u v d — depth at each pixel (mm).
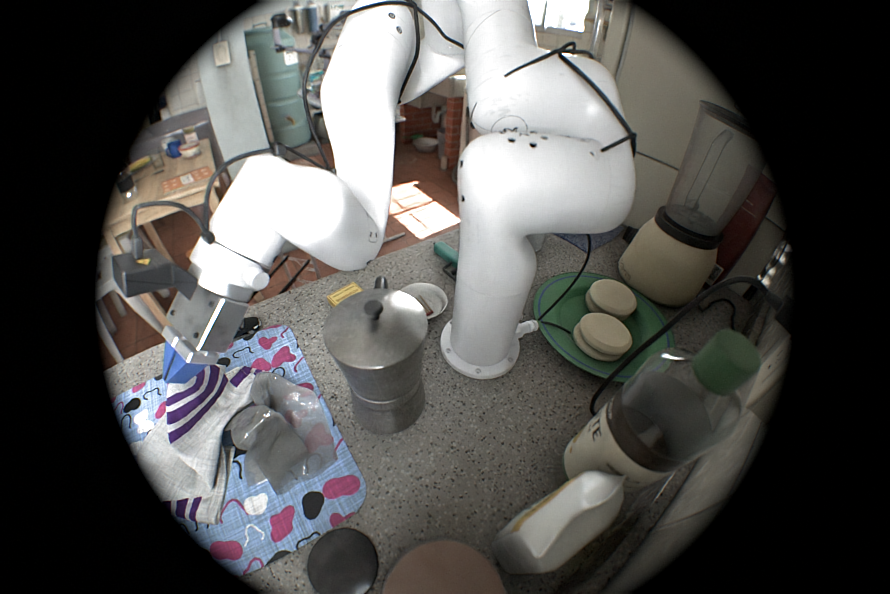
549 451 371
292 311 515
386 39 295
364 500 322
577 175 254
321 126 3442
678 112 584
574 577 261
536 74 269
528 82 270
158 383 395
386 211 370
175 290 1733
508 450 371
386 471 346
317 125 3438
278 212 251
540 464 359
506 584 269
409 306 310
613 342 443
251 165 274
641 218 759
